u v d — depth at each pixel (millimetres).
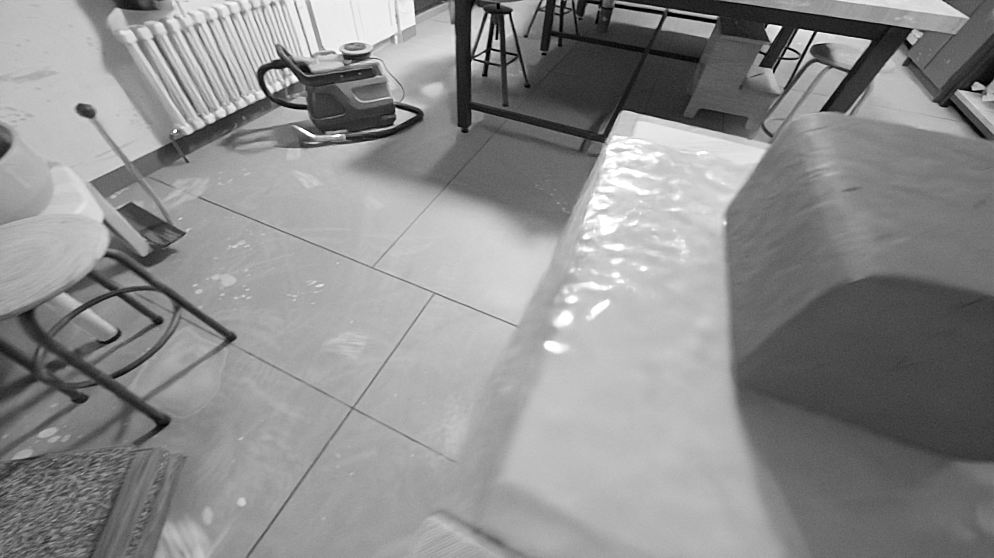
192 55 1663
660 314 315
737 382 278
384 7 2642
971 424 216
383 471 913
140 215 1342
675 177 457
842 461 242
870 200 216
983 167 244
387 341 1154
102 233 776
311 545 811
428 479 906
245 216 1514
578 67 2739
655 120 564
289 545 810
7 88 1219
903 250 187
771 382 254
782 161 293
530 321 311
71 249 742
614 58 2895
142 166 1631
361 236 1460
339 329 1176
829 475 235
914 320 183
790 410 264
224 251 1377
